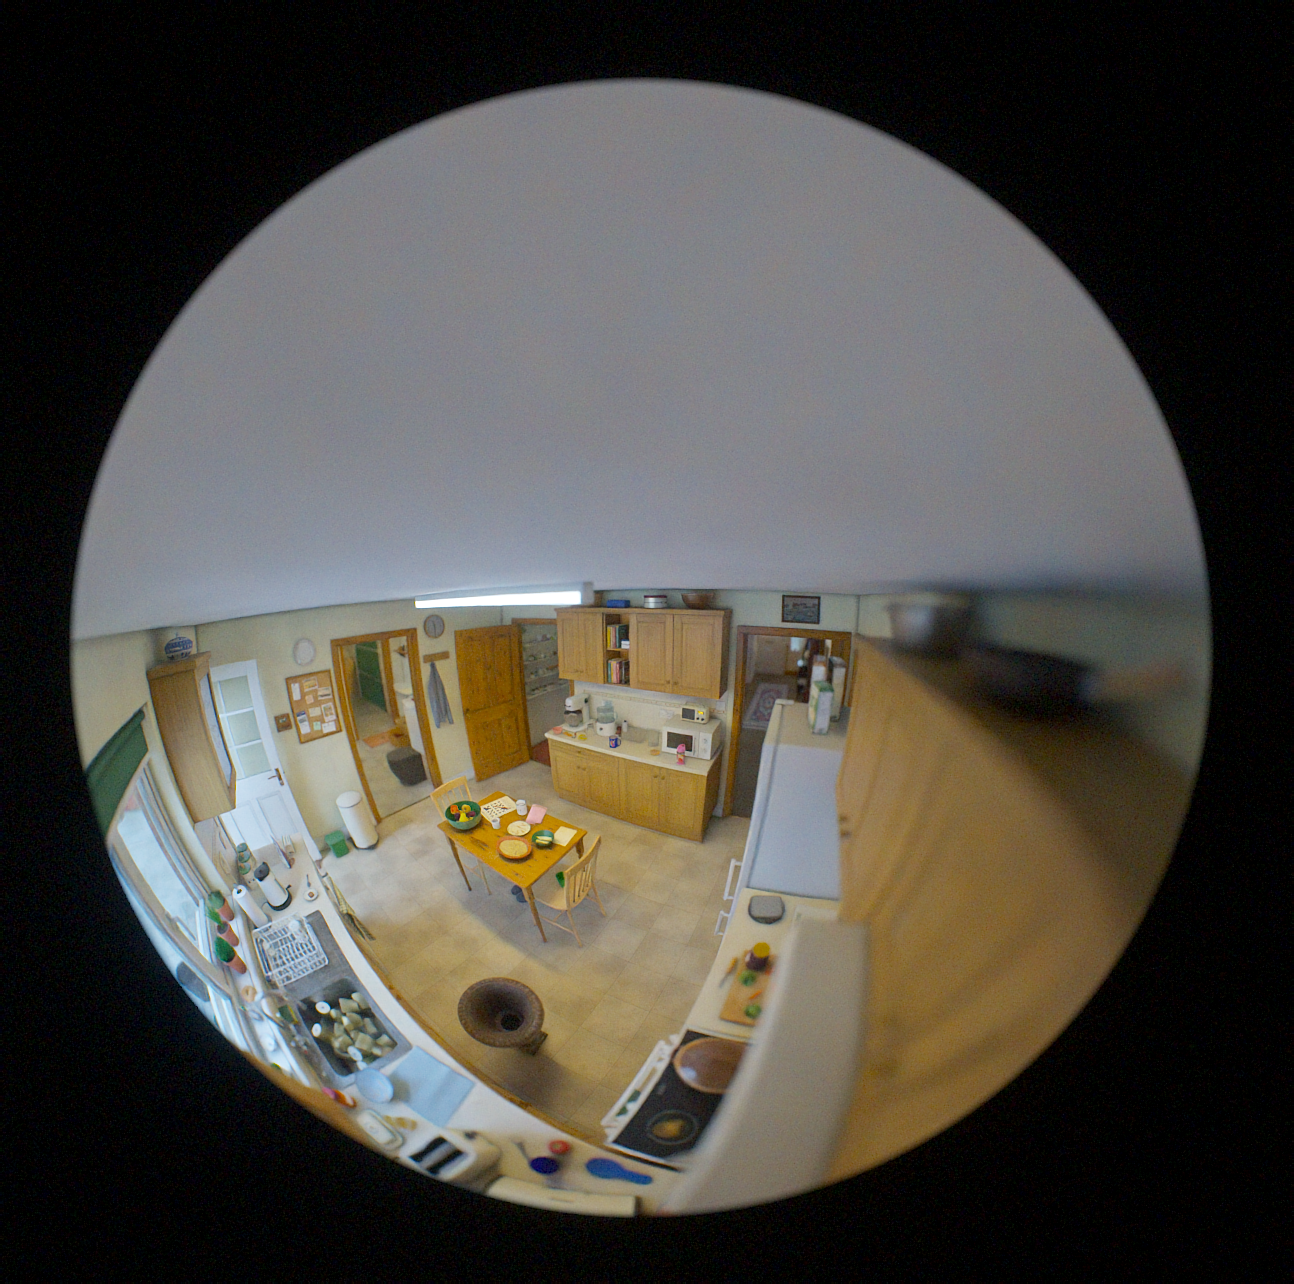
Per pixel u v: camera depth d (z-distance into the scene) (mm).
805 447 96
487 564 486
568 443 102
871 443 81
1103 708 127
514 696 4204
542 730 5166
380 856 2106
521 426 85
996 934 81
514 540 295
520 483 140
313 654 2045
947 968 112
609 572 802
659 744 3138
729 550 387
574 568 656
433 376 50
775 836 1272
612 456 116
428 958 1259
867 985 239
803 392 63
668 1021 1066
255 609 804
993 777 168
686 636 2816
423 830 2660
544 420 83
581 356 54
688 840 2878
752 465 120
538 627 4967
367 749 4138
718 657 2715
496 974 1301
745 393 68
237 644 1313
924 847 290
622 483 150
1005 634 455
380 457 82
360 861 1941
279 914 536
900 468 92
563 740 3247
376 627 2683
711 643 2732
